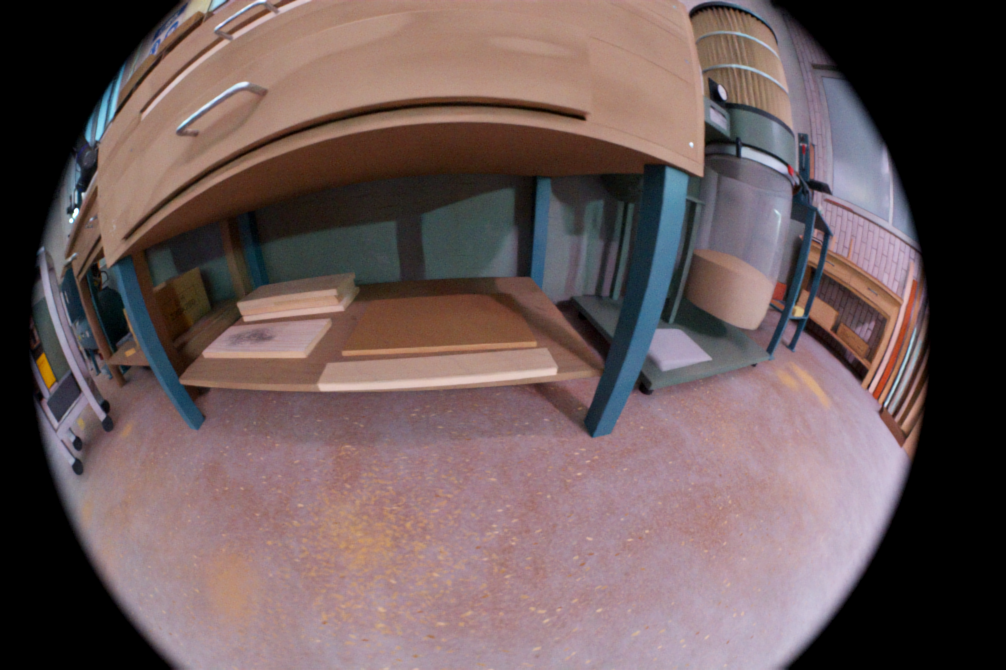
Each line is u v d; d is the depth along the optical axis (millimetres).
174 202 146
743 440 406
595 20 111
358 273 909
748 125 277
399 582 256
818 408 375
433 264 930
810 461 245
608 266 996
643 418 531
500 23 115
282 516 306
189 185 152
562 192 825
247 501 305
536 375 435
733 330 771
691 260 715
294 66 108
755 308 523
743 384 585
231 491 308
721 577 168
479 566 288
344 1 75
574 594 235
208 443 385
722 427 459
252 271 745
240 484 330
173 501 209
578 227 900
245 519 271
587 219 884
